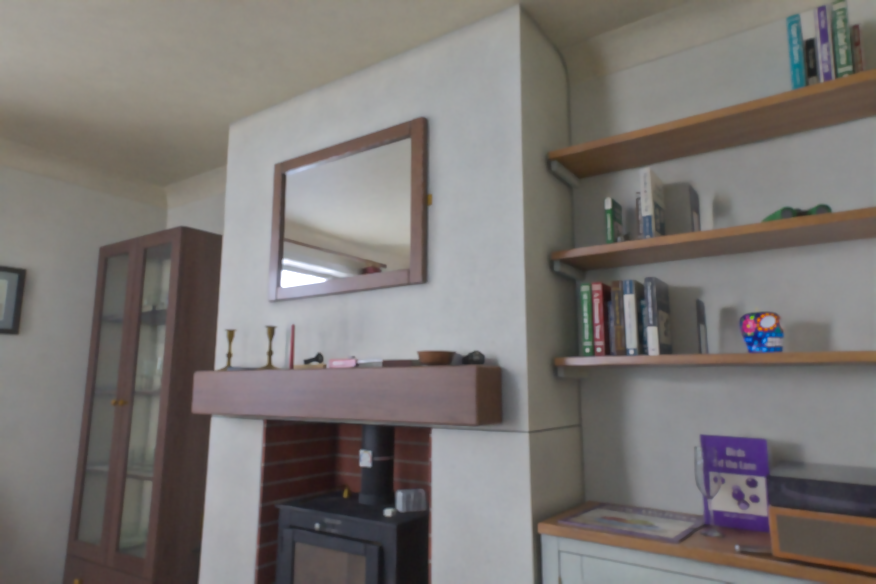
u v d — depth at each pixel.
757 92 1.819
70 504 3.130
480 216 1.845
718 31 1.903
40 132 2.857
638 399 1.896
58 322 3.155
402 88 2.115
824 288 1.652
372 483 2.163
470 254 1.848
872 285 1.593
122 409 2.958
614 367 1.918
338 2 1.871
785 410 1.666
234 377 2.214
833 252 1.652
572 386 1.953
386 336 2.003
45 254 3.135
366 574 1.875
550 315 1.857
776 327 1.518
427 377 1.699
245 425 2.369
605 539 1.496
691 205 1.712
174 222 3.659
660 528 1.538
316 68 2.253
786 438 1.656
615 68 2.092
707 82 1.908
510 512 1.654
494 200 1.823
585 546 1.545
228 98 2.493
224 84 2.379
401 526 1.865
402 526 1.869
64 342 3.170
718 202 1.838
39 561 3.000
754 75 1.831
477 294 1.813
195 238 2.934
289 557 2.080
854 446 1.570
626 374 1.929
